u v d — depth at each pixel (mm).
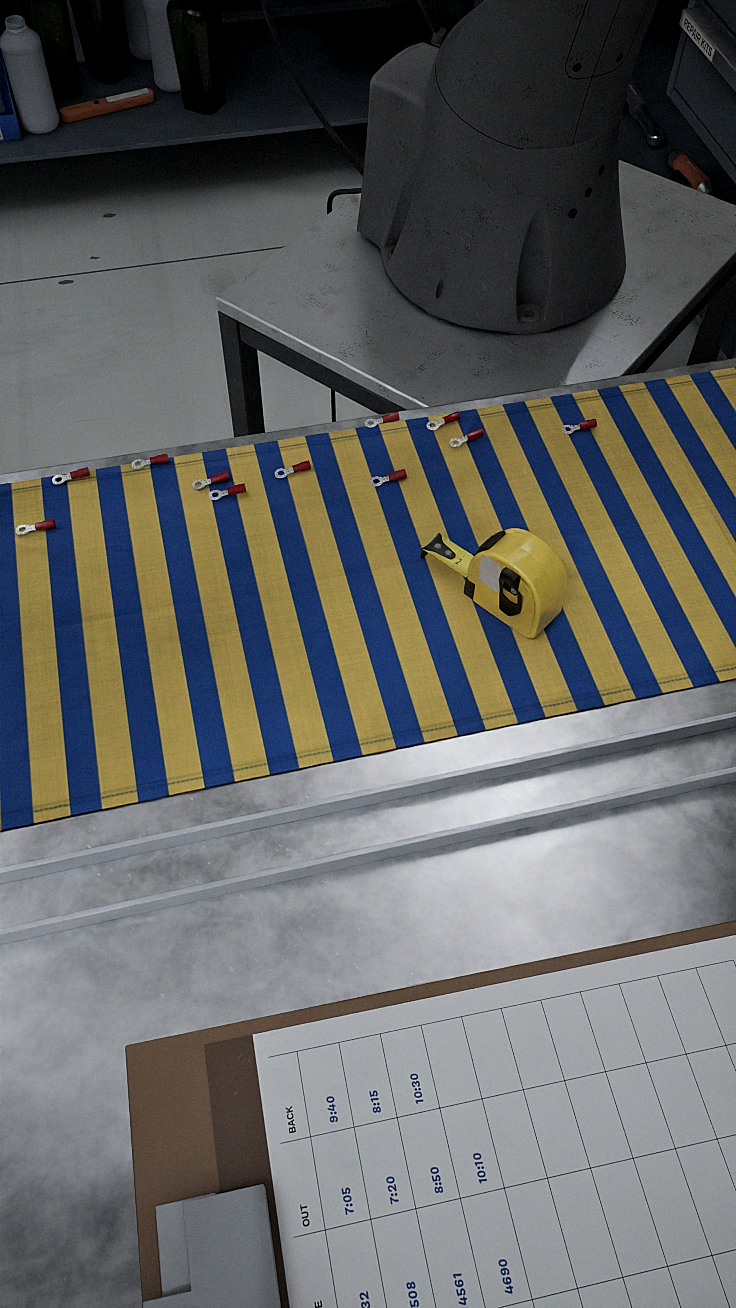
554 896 491
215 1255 395
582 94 816
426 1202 414
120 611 580
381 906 487
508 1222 411
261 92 2436
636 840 508
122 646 567
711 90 1709
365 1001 459
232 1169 420
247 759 528
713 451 659
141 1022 455
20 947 473
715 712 550
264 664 562
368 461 650
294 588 592
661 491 639
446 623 579
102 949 473
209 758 528
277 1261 402
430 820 512
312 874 494
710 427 671
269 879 487
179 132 2333
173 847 502
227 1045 447
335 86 2457
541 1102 436
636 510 629
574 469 648
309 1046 447
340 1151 424
